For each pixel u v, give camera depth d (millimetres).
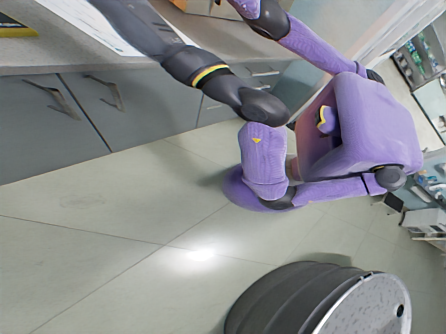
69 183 666
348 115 425
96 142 601
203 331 816
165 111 663
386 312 795
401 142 533
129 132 653
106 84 413
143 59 406
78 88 411
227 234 978
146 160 827
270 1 320
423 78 4249
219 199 994
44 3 325
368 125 435
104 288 662
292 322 608
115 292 676
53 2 333
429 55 3855
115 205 730
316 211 1452
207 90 203
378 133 454
